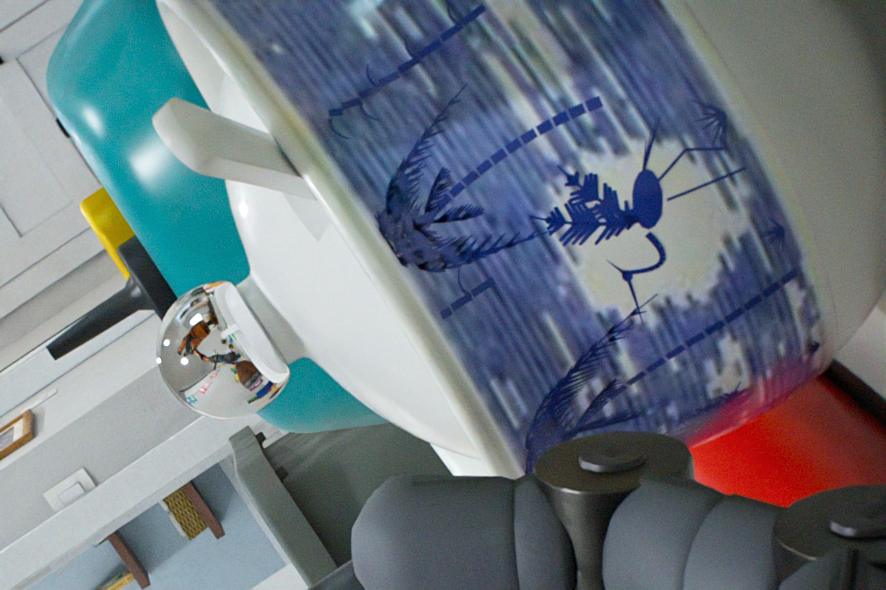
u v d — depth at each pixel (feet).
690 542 0.484
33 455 18.083
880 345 1.316
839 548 0.450
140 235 2.095
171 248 2.067
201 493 28.366
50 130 27.409
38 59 27.287
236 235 2.036
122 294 2.182
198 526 27.847
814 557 0.449
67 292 27.764
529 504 0.514
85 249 27.632
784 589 0.447
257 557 28.580
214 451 18.166
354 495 4.350
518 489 0.518
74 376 20.759
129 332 21.270
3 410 21.367
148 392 18.095
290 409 2.154
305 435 4.925
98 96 2.074
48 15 27.169
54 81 2.207
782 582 0.454
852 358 1.395
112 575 28.423
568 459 0.523
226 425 18.140
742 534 0.474
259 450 4.629
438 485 0.524
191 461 18.160
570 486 0.507
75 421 18.073
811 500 0.475
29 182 27.530
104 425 18.103
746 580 0.469
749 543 0.472
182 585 28.540
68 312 26.980
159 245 2.076
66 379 20.927
